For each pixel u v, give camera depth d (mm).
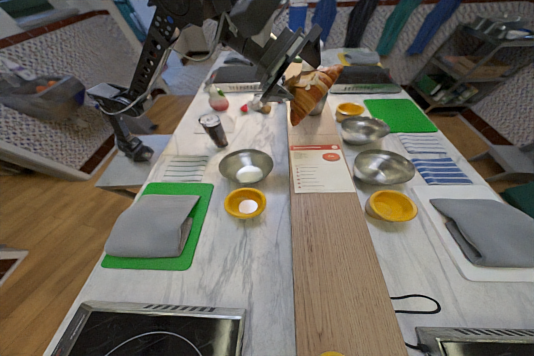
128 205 1494
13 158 1254
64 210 1482
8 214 1474
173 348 291
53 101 1155
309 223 351
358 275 293
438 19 1680
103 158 1824
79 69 1592
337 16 1716
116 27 1846
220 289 393
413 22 1747
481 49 1908
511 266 370
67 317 370
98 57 1758
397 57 2066
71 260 1232
